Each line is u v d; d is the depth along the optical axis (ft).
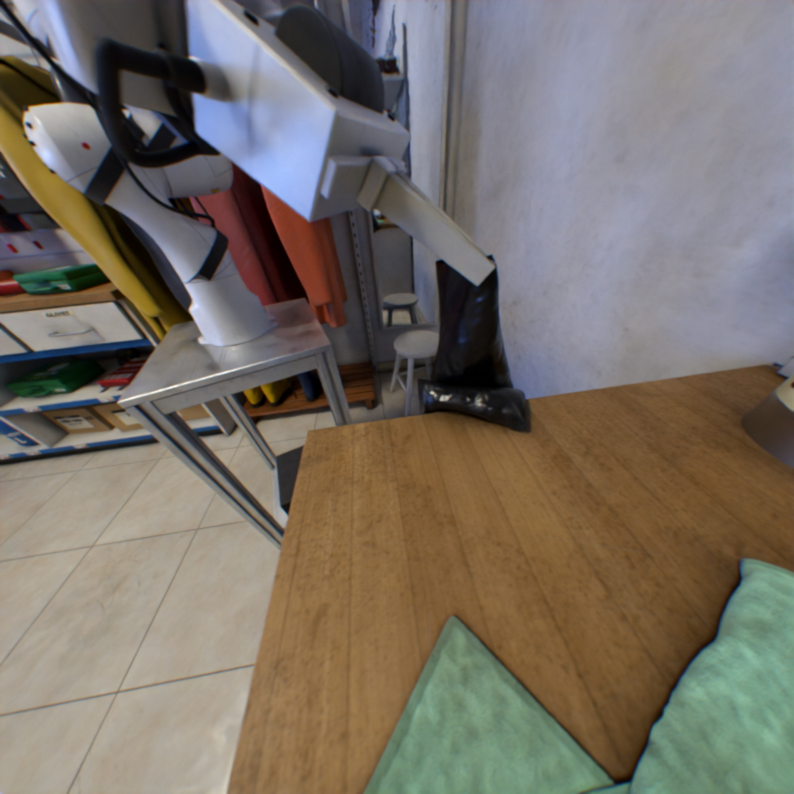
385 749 0.366
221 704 2.222
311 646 0.464
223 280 1.656
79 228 2.455
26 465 4.647
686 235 1.262
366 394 5.090
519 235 2.614
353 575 0.547
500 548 0.568
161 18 0.370
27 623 2.777
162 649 2.532
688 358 1.321
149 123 1.216
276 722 0.398
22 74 2.119
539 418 0.876
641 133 1.398
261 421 5.157
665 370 1.436
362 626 0.480
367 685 0.422
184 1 0.373
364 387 5.286
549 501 0.645
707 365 1.248
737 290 1.112
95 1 0.311
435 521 0.625
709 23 1.089
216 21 0.319
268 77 0.339
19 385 3.950
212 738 2.081
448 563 0.552
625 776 0.341
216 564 3.112
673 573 0.511
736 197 1.078
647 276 1.464
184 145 0.481
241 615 2.702
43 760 2.055
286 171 0.409
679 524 0.581
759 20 0.960
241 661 2.425
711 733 0.341
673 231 1.313
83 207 2.371
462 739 0.368
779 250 0.985
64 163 1.092
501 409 0.815
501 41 2.487
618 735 0.367
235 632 2.596
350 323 5.439
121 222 2.887
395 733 0.376
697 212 1.210
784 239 0.970
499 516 0.624
